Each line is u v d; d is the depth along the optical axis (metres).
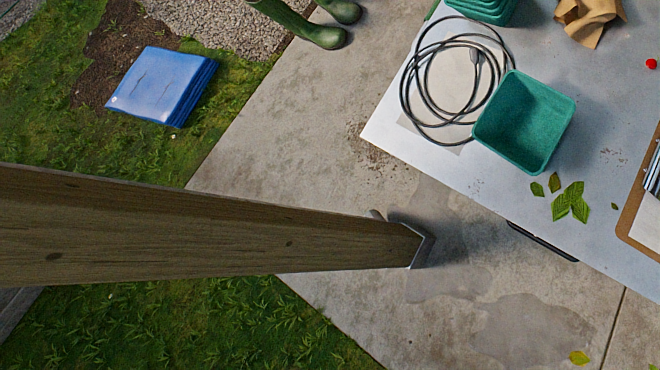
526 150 0.614
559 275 1.268
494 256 1.333
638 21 0.679
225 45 2.064
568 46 0.685
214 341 1.396
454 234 1.393
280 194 1.604
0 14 2.641
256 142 1.744
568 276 1.262
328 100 1.768
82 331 1.514
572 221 0.556
